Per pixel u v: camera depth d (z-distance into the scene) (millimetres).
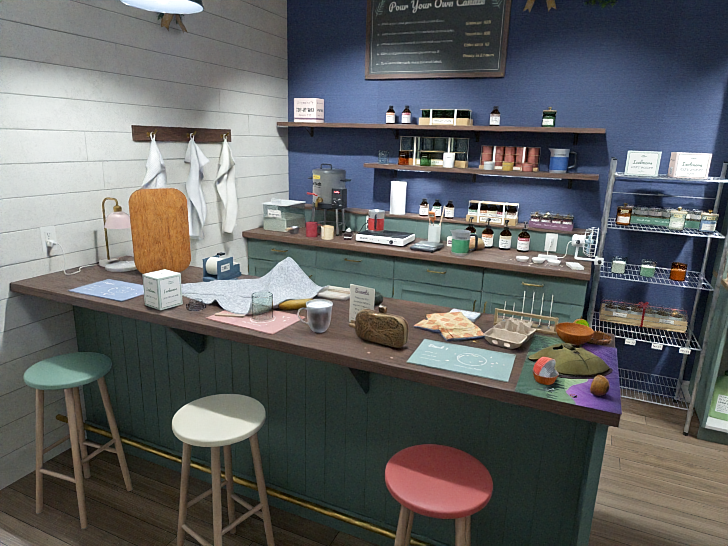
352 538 2069
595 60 3061
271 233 3603
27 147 2201
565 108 3184
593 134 3154
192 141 3017
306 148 3982
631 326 3313
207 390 2251
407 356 1585
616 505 2308
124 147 2651
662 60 2927
